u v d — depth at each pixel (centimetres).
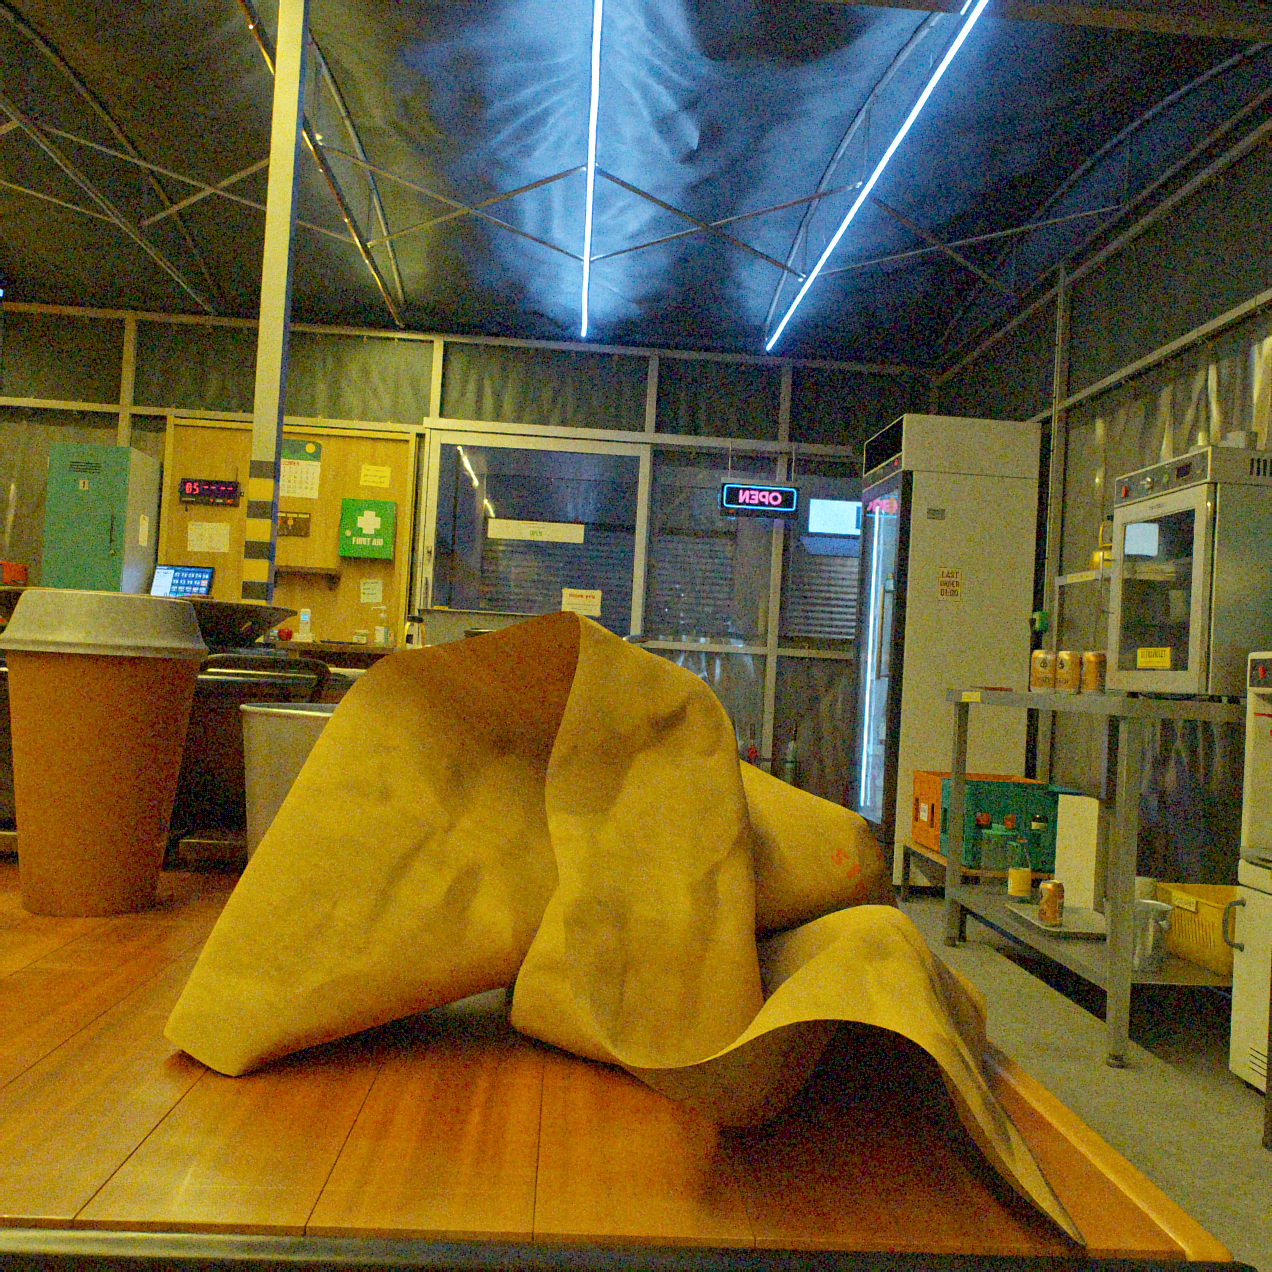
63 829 43.8
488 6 330.5
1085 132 419.8
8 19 387.7
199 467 606.9
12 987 34.9
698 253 537.6
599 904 24.8
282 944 29.3
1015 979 344.4
